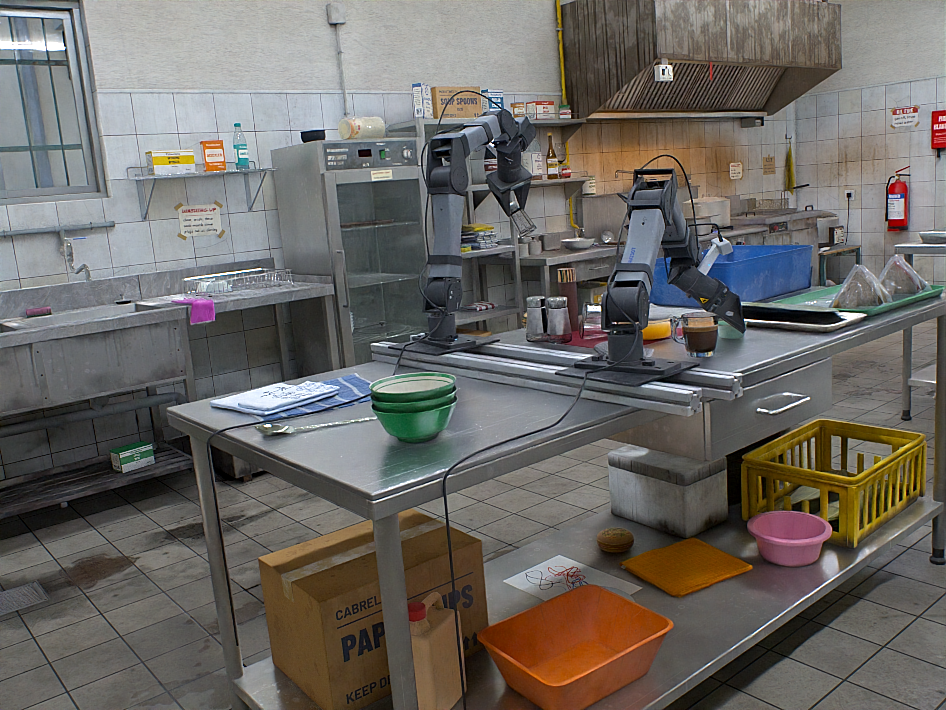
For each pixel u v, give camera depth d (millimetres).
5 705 2163
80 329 3228
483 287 5261
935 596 2322
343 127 4207
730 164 6856
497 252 4768
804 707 1896
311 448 1373
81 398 3255
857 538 2225
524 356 1830
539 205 5560
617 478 2531
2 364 3070
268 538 3138
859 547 2221
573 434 1378
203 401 1782
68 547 3204
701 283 1942
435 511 3271
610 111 5737
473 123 2032
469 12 5049
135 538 3242
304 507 3430
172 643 2419
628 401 1465
